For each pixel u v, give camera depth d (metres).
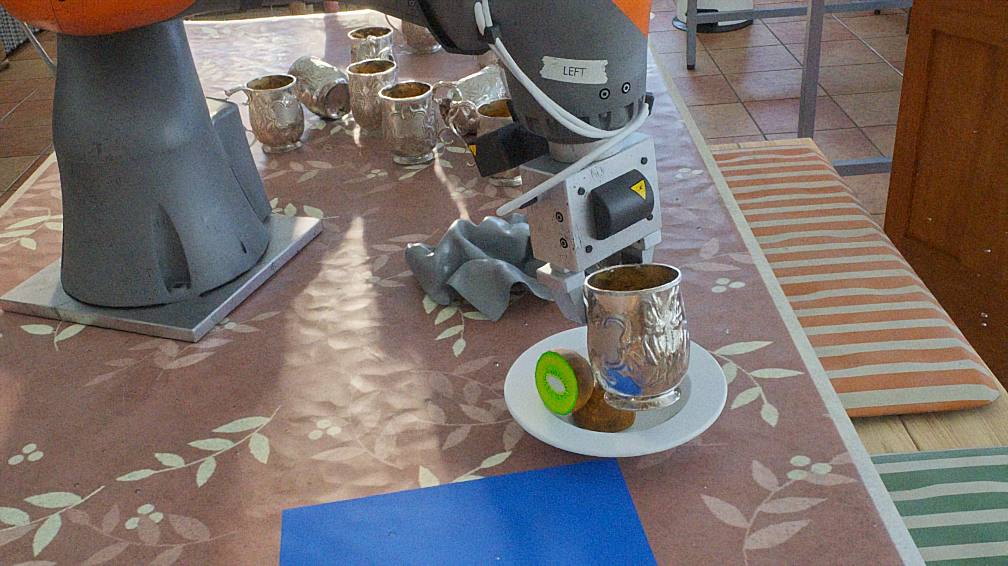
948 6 1.679
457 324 1.075
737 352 0.989
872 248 1.682
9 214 1.386
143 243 1.098
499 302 1.071
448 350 1.032
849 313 1.513
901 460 1.237
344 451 0.902
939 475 1.203
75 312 1.118
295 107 1.516
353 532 0.811
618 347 0.772
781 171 1.970
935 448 1.309
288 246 1.221
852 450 0.846
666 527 0.793
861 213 1.797
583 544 0.782
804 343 0.987
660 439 0.820
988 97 1.675
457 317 1.087
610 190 0.748
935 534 1.115
